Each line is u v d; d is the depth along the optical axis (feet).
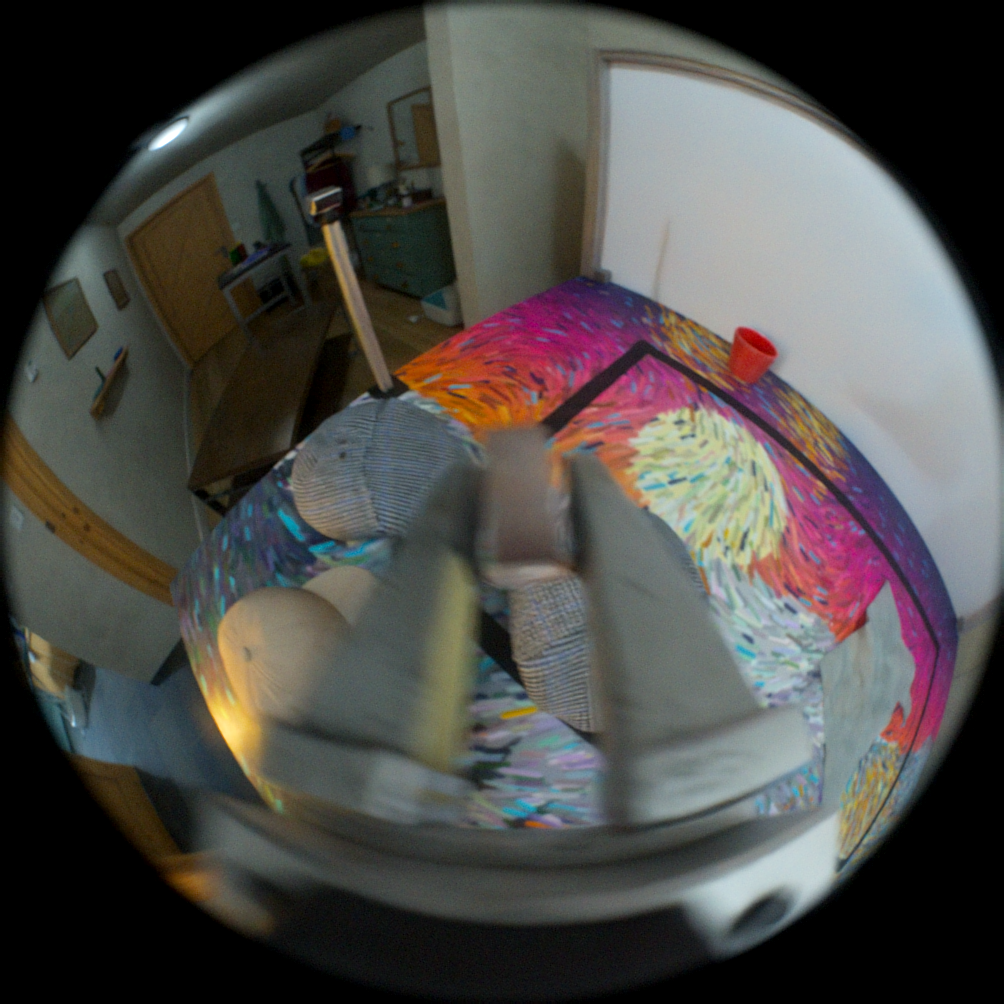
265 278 7.763
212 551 1.451
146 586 2.158
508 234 3.369
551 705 0.974
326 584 1.339
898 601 0.989
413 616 0.188
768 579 1.248
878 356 1.028
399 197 5.099
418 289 6.402
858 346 1.155
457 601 0.230
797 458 1.570
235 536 1.493
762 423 1.707
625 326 2.182
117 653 1.972
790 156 0.504
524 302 2.374
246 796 2.270
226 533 1.505
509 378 1.911
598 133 1.278
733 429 1.683
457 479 0.307
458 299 6.039
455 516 0.262
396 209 4.886
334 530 1.227
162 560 2.569
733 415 1.737
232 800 2.152
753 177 0.900
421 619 0.185
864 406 1.366
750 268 1.530
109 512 1.740
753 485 1.495
